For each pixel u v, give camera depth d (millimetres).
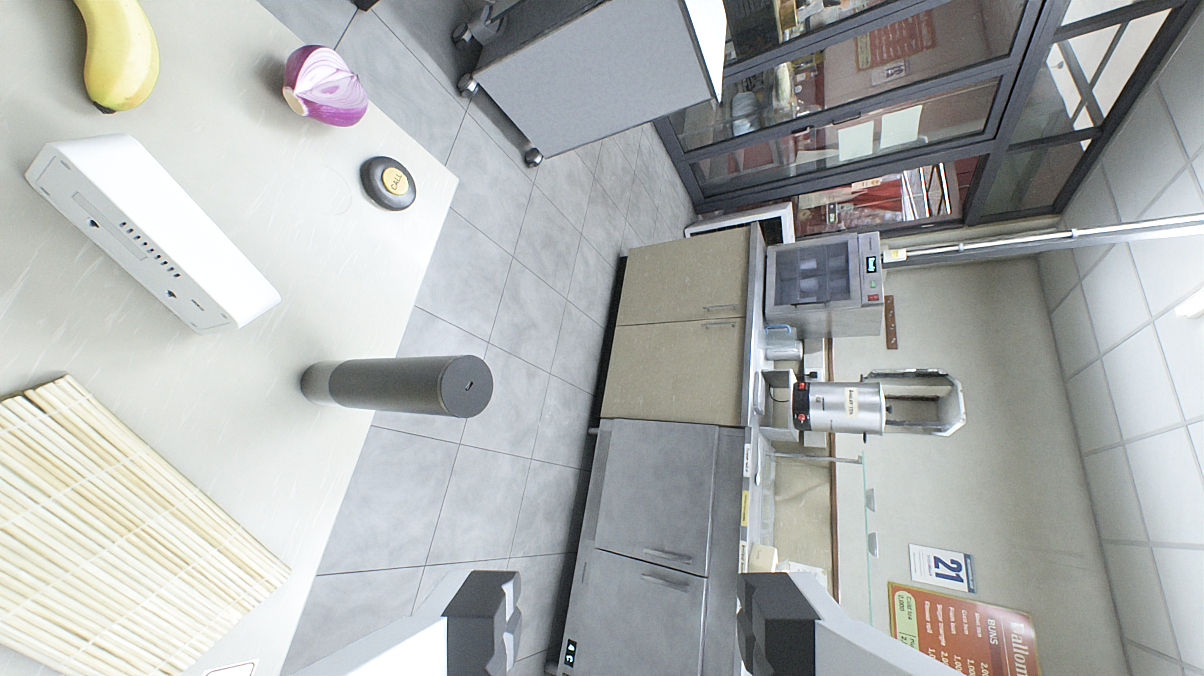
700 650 1453
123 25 292
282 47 406
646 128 2921
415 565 1276
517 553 1662
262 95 390
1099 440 2786
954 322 3735
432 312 1359
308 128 423
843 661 61
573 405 2034
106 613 293
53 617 274
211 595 341
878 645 59
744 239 2037
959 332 3687
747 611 77
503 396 1625
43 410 274
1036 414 3230
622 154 2584
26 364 273
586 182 2208
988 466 3256
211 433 351
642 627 1571
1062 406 3172
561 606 1898
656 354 2044
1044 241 1864
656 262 2270
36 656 268
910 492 3439
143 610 308
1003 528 3085
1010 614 2900
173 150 337
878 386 1706
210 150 357
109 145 255
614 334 2229
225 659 354
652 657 1515
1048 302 3413
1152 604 2346
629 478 1830
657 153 3081
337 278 442
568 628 1763
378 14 1232
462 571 81
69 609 280
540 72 1380
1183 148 2009
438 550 1348
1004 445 3255
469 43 1461
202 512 338
